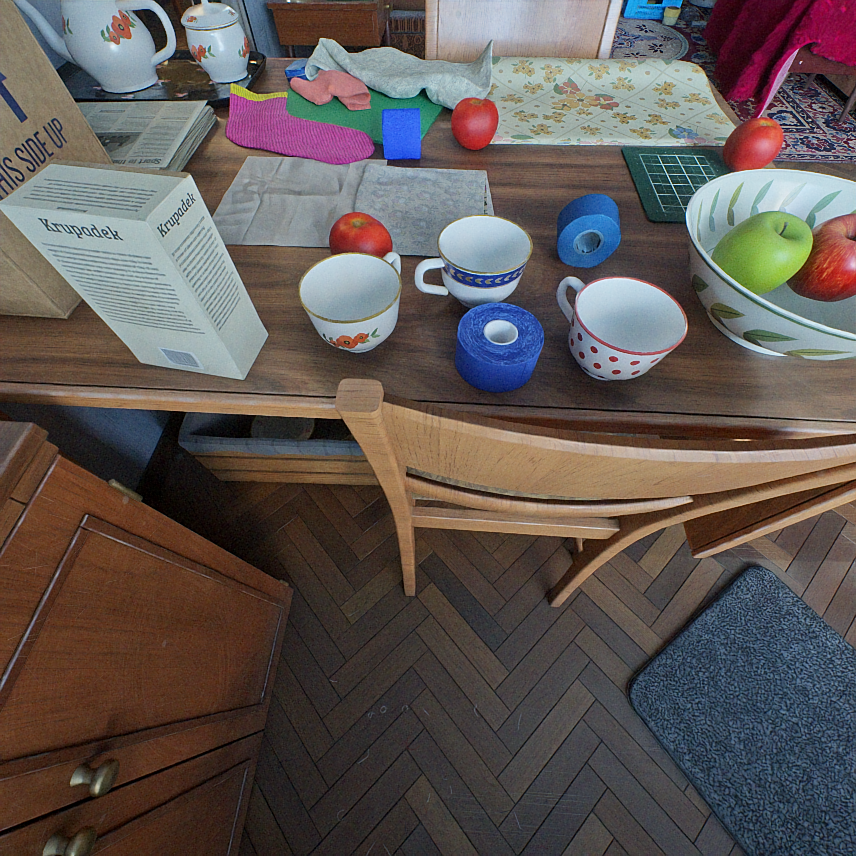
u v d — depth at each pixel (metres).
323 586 0.978
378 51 0.700
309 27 1.545
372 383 0.239
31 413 0.758
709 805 0.759
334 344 0.347
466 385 0.356
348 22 1.526
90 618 0.371
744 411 0.340
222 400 0.350
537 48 0.816
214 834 0.616
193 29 0.627
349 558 1.012
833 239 0.334
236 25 0.646
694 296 0.414
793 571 0.989
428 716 0.843
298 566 1.002
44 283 0.375
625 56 2.714
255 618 0.727
